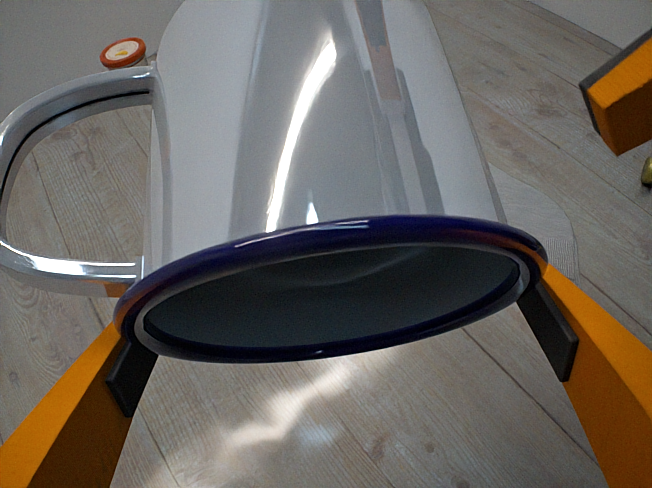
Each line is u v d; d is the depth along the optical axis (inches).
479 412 13.78
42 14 21.46
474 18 27.74
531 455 12.85
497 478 12.56
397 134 2.71
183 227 2.70
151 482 13.07
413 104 2.90
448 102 3.19
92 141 22.81
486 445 13.17
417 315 4.98
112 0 23.47
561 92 22.85
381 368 14.88
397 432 13.63
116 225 19.25
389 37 3.15
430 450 13.23
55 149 22.73
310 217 2.40
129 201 20.03
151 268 2.90
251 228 2.44
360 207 2.42
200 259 2.25
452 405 13.99
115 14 24.15
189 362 15.40
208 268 2.26
